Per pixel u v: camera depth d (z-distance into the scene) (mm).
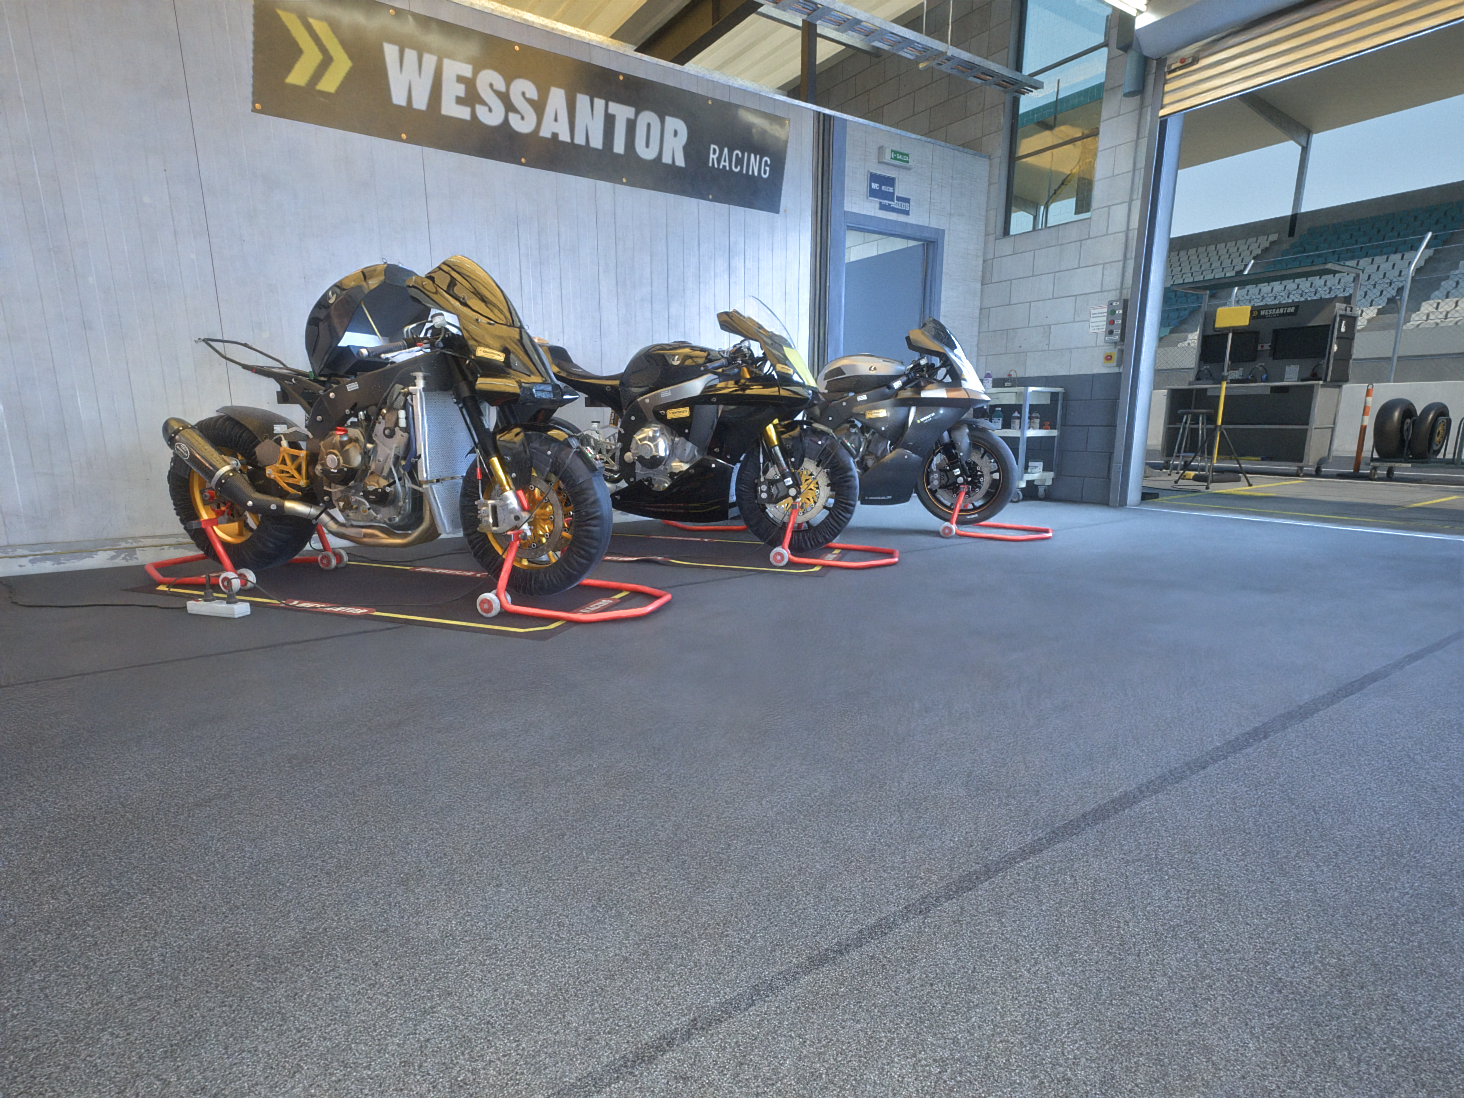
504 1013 918
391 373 2713
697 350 3597
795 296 5506
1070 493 6107
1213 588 3101
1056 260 6008
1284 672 2113
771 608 2781
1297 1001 947
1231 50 4827
